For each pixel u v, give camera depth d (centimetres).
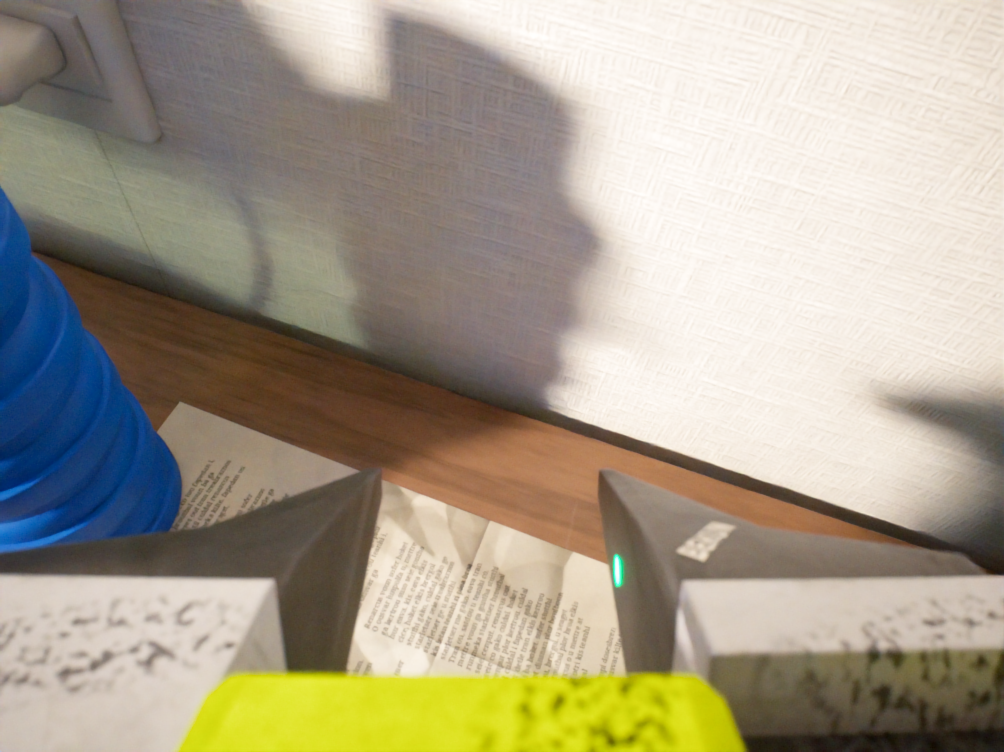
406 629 25.1
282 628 7.4
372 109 21.9
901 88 16.2
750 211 20.4
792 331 23.6
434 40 19.3
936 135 16.8
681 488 29.6
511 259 25.3
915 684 6.2
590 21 17.5
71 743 5.1
